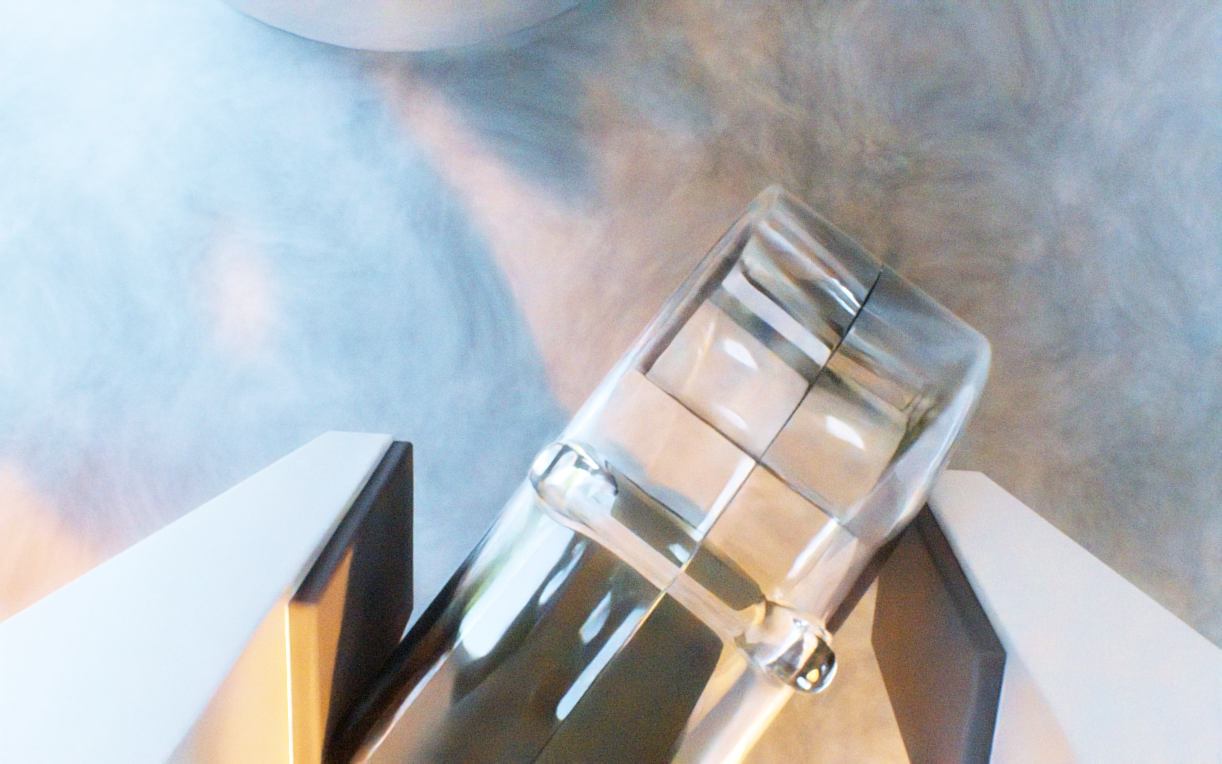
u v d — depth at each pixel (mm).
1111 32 145
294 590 82
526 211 153
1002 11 146
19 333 161
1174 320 146
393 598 106
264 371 158
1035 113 146
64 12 158
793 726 154
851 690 153
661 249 152
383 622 102
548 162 153
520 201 153
